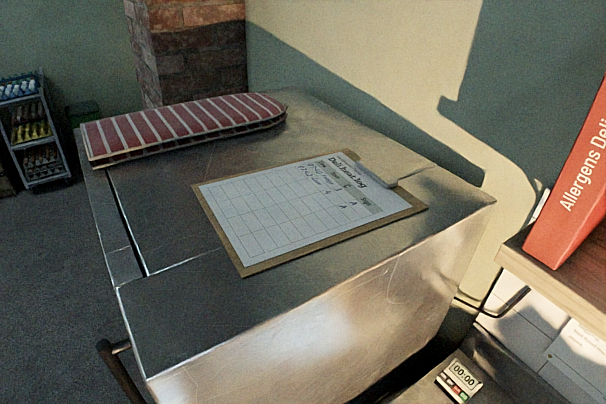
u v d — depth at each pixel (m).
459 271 0.662
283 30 1.054
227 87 1.334
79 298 1.926
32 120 2.667
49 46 2.709
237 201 0.536
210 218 0.502
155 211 0.515
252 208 0.523
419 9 0.650
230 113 0.739
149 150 0.640
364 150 0.703
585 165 0.309
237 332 0.361
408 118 0.762
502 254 0.407
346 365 0.581
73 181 2.870
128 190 0.554
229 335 0.358
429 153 0.744
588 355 0.548
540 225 0.365
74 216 2.504
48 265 2.105
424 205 0.553
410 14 0.671
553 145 0.528
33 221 2.431
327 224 0.502
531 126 0.548
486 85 0.591
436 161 0.735
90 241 2.306
